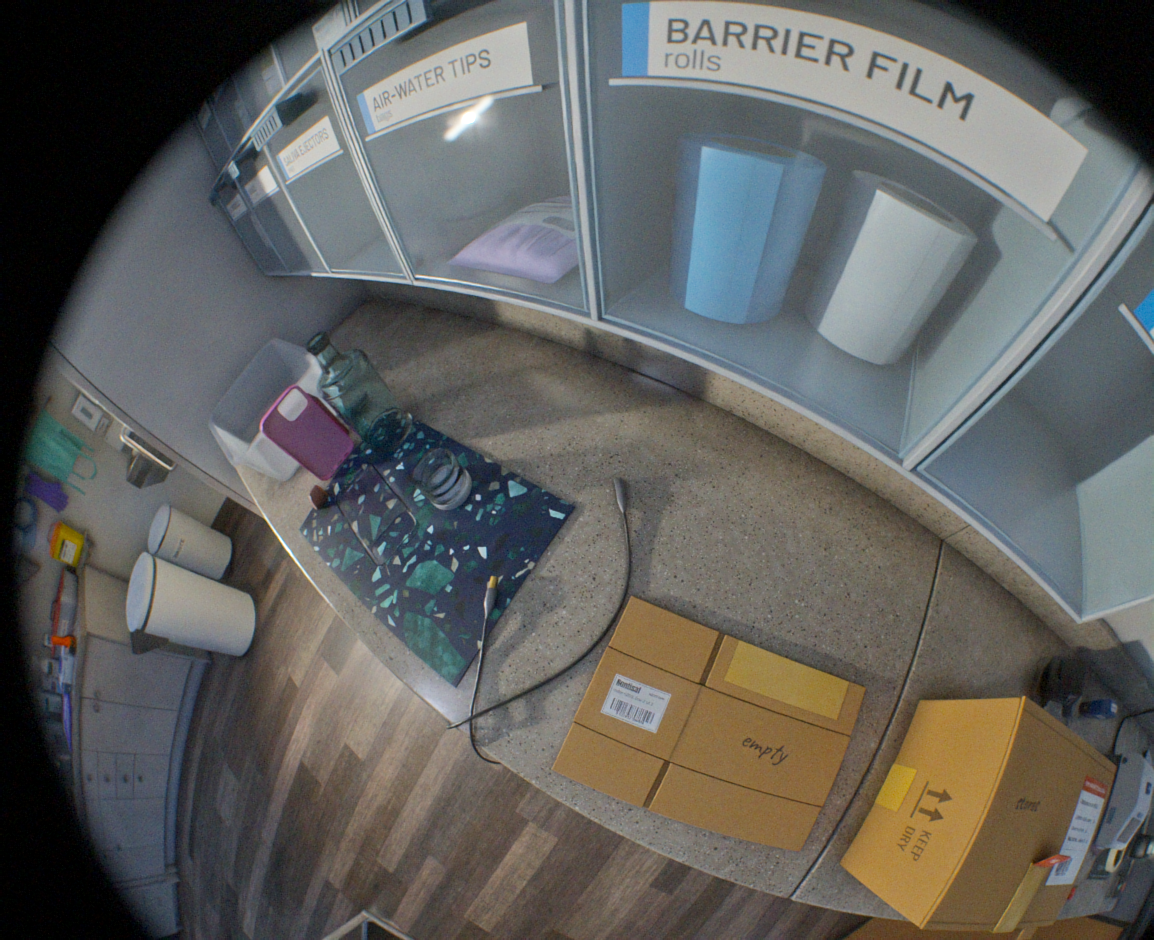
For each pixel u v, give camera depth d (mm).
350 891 807
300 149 87
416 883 881
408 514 396
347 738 1064
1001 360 91
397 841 940
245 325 346
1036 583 326
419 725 1112
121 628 502
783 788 304
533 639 356
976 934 430
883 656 354
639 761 314
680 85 59
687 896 933
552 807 1045
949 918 128
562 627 361
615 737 321
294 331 461
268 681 1098
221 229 174
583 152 98
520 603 368
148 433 233
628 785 306
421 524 392
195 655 969
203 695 1006
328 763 1016
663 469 421
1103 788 140
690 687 338
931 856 180
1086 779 151
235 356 361
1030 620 364
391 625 352
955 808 194
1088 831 125
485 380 467
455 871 924
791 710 330
